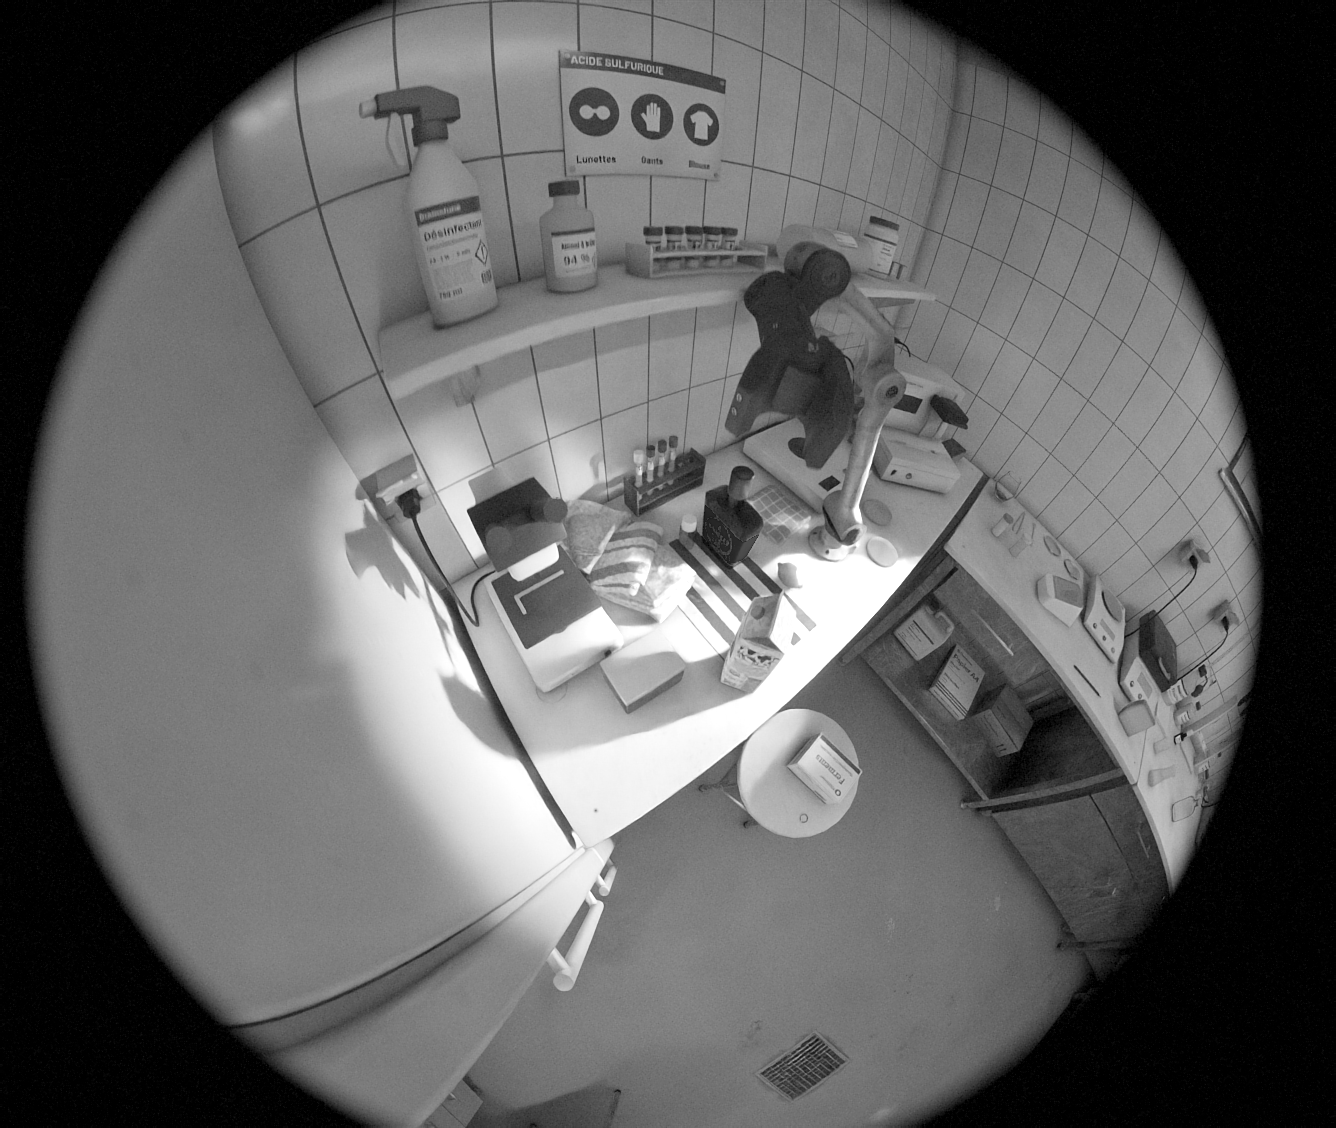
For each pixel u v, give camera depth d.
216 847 0.051
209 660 0.093
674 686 0.664
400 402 0.462
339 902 0.088
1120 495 0.607
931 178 0.588
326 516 0.299
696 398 0.849
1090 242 0.314
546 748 0.596
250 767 0.090
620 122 0.302
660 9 0.144
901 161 0.511
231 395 0.160
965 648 1.397
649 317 0.612
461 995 0.100
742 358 0.831
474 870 0.213
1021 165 0.331
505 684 0.660
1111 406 0.534
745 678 0.586
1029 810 0.794
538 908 0.253
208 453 0.126
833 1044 0.602
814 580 0.795
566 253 0.332
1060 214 0.342
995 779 1.030
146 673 0.055
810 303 0.361
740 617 0.744
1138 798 0.351
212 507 0.124
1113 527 0.664
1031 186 0.359
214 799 0.063
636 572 0.727
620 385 0.698
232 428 0.158
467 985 0.109
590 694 0.655
